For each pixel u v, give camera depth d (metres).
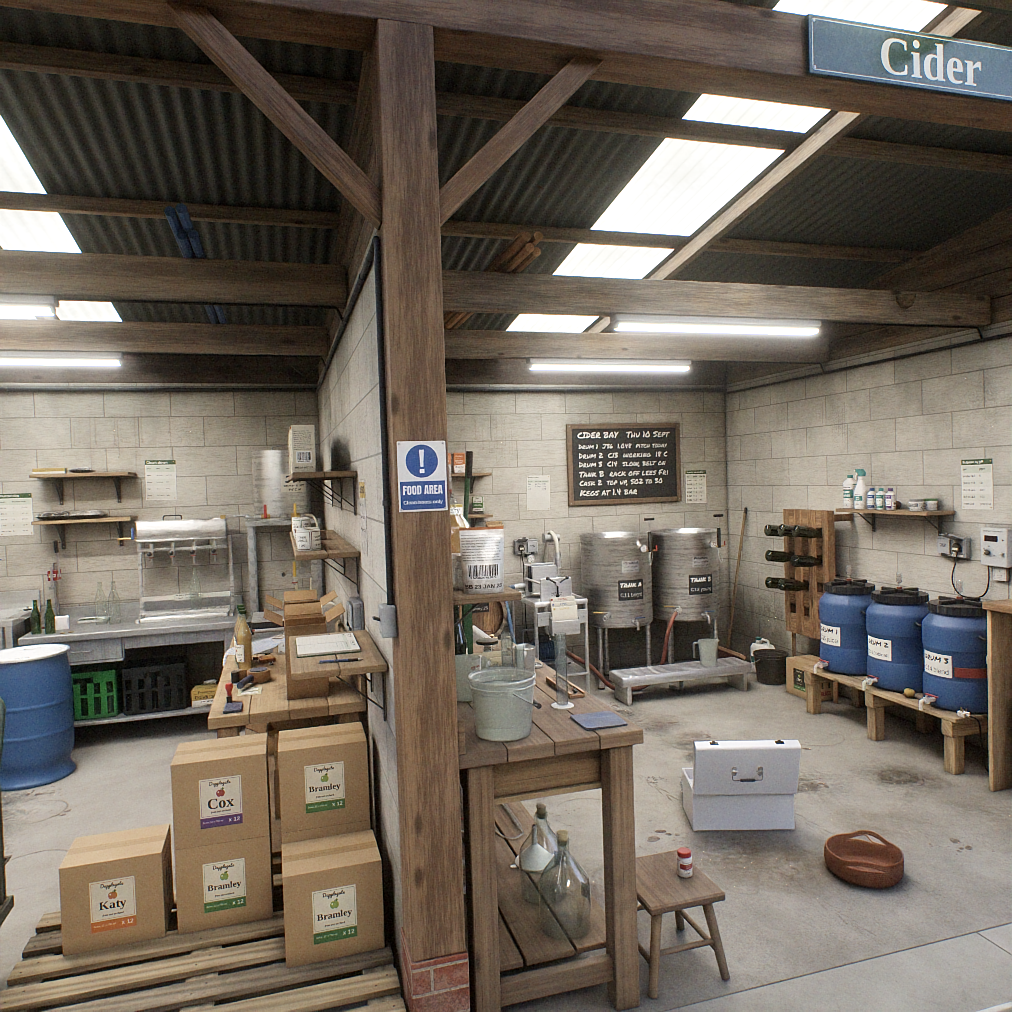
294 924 2.469
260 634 4.665
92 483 5.575
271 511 5.476
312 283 3.331
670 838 3.573
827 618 5.183
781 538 6.332
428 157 2.164
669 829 3.663
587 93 3.197
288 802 2.769
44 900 3.209
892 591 4.786
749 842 3.510
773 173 3.673
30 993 2.383
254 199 3.855
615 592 5.993
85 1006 2.315
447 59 2.338
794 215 4.465
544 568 6.076
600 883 3.199
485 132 3.434
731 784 3.563
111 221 3.963
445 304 3.500
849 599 5.094
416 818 2.194
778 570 6.387
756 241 4.728
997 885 3.085
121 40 2.702
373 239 2.224
